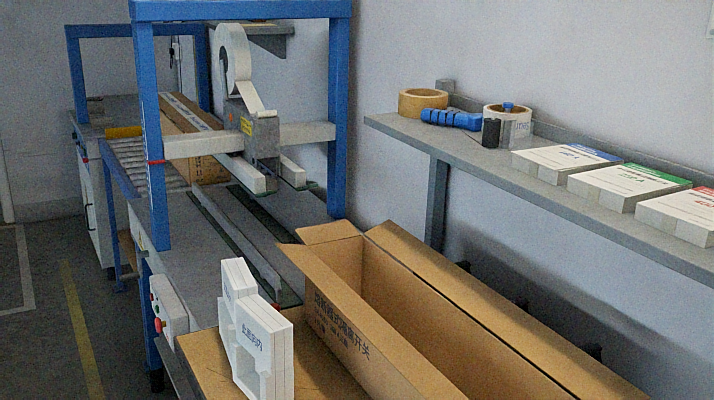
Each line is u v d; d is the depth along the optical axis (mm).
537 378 1020
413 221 1780
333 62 1902
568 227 1271
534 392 1032
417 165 1720
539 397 1023
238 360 1244
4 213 3782
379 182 1917
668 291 1092
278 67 2488
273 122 1738
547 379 1000
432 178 1586
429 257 1339
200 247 1846
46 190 3809
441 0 1522
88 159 2867
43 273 3235
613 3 1103
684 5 992
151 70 1638
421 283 1287
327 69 2113
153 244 1839
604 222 871
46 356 2587
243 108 1823
